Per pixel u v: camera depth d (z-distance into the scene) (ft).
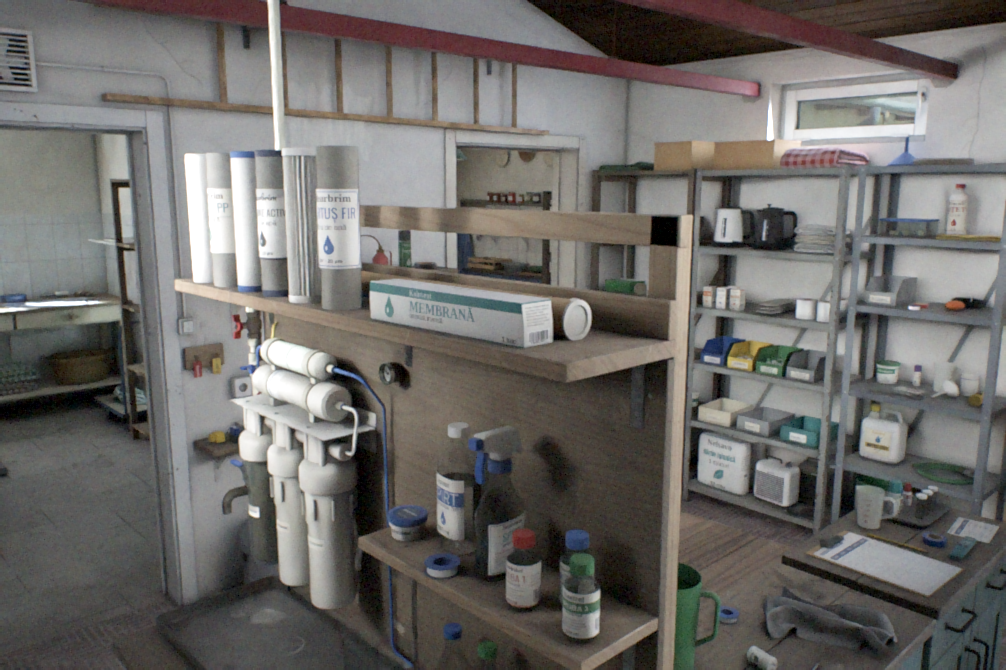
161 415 11.359
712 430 15.053
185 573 11.734
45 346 22.616
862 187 12.502
